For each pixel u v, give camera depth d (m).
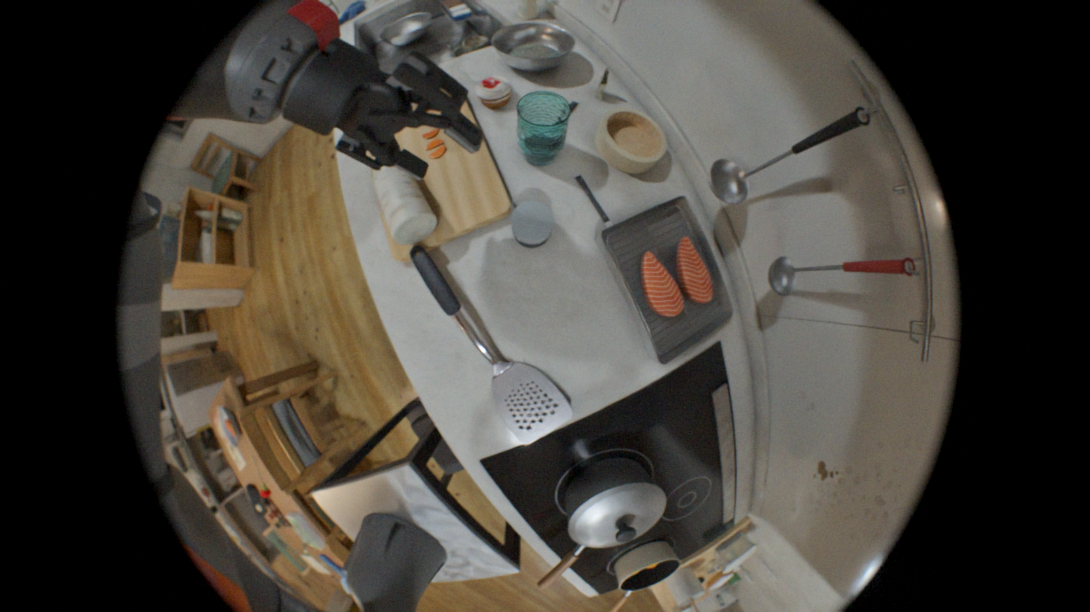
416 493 0.383
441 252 0.370
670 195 0.378
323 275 1.159
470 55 0.333
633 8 0.176
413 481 0.381
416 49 0.477
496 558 0.406
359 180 0.350
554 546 0.422
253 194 1.037
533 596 1.449
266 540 0.745
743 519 0.494
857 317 0.141
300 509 0.556
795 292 0.255
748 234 0.314
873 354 0.114
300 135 1.034
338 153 0.339
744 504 0.459
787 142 0.154
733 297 0.399
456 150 0.334
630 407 0.399
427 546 0.363
